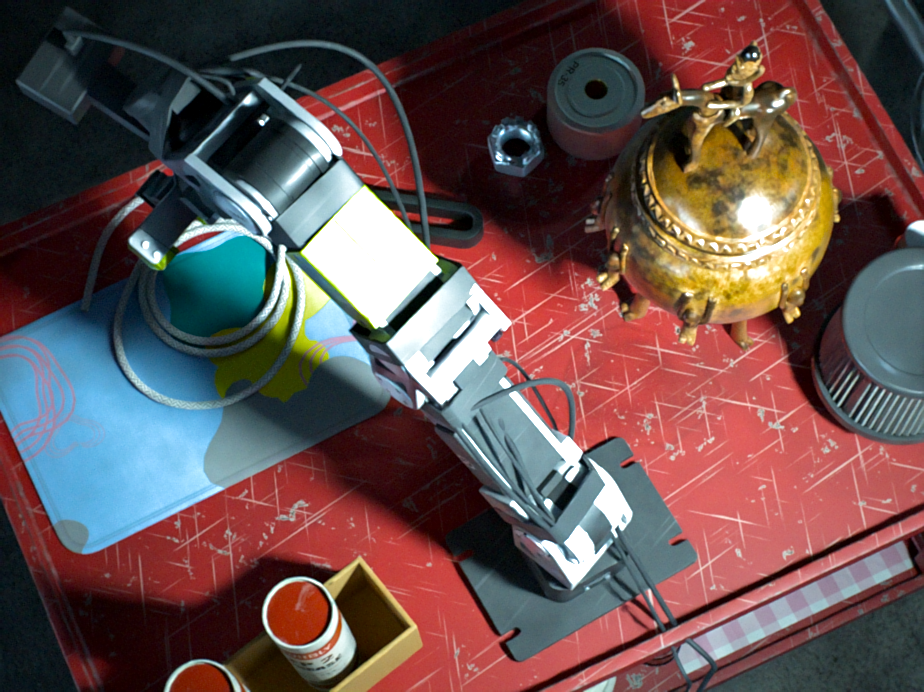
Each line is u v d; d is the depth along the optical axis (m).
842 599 2.144
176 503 1.652
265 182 1.254
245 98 1.288
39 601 2.382
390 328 1.302
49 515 1.653
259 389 1.683
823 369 1.610
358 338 1.330
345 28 2.625
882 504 1.631
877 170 1.730
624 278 1.706
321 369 1.686
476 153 1.750
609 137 1.695
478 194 1.737
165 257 1.425
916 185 1.694
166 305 1.711
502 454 1.445
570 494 1.469
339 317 1.702
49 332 1.707
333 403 1.676
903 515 1.627
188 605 1.625
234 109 1.286
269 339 1.697
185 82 1.283
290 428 1.670
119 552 1.642
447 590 1.621
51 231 1.739
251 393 1.676
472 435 1.384
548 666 1.597
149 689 1.603
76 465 1.666
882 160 1.733
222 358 1.693
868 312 1.524
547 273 1.710
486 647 1.604
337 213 1.281
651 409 1.665
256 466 1.660
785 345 1.680
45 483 1.662
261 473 1.660
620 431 1.660
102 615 1.625
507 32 1.783
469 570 1.615
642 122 1.754
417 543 1.635
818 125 1.746
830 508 1.631
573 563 1.497
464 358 1.320
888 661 2.319
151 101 1.303
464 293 1.312
